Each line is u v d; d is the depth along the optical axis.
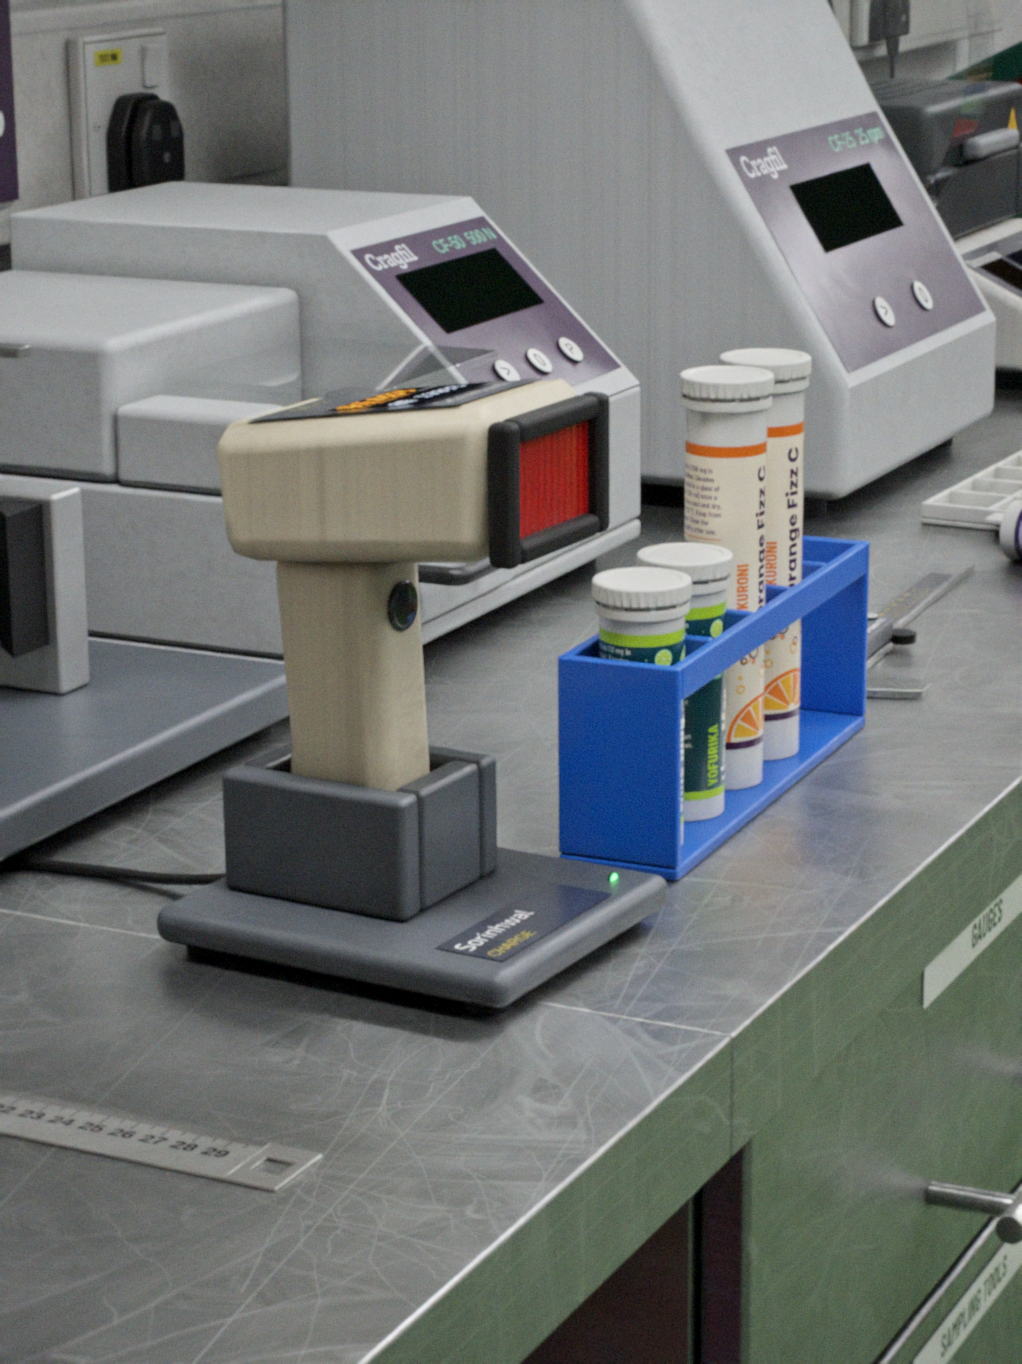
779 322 1.578
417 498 0.944
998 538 1.566
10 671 1.216
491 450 0.928
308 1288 0.782
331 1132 0.873
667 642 1.067
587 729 1.071
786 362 1.149
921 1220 1.215
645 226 1.598
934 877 1.099
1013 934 1.285
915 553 1.536
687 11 1.615
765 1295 1.065
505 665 1.344
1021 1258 1.348
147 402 1.294
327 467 0.958
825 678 1.249
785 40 1.707
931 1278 1.235
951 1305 1.264
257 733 1.238
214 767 1.205
